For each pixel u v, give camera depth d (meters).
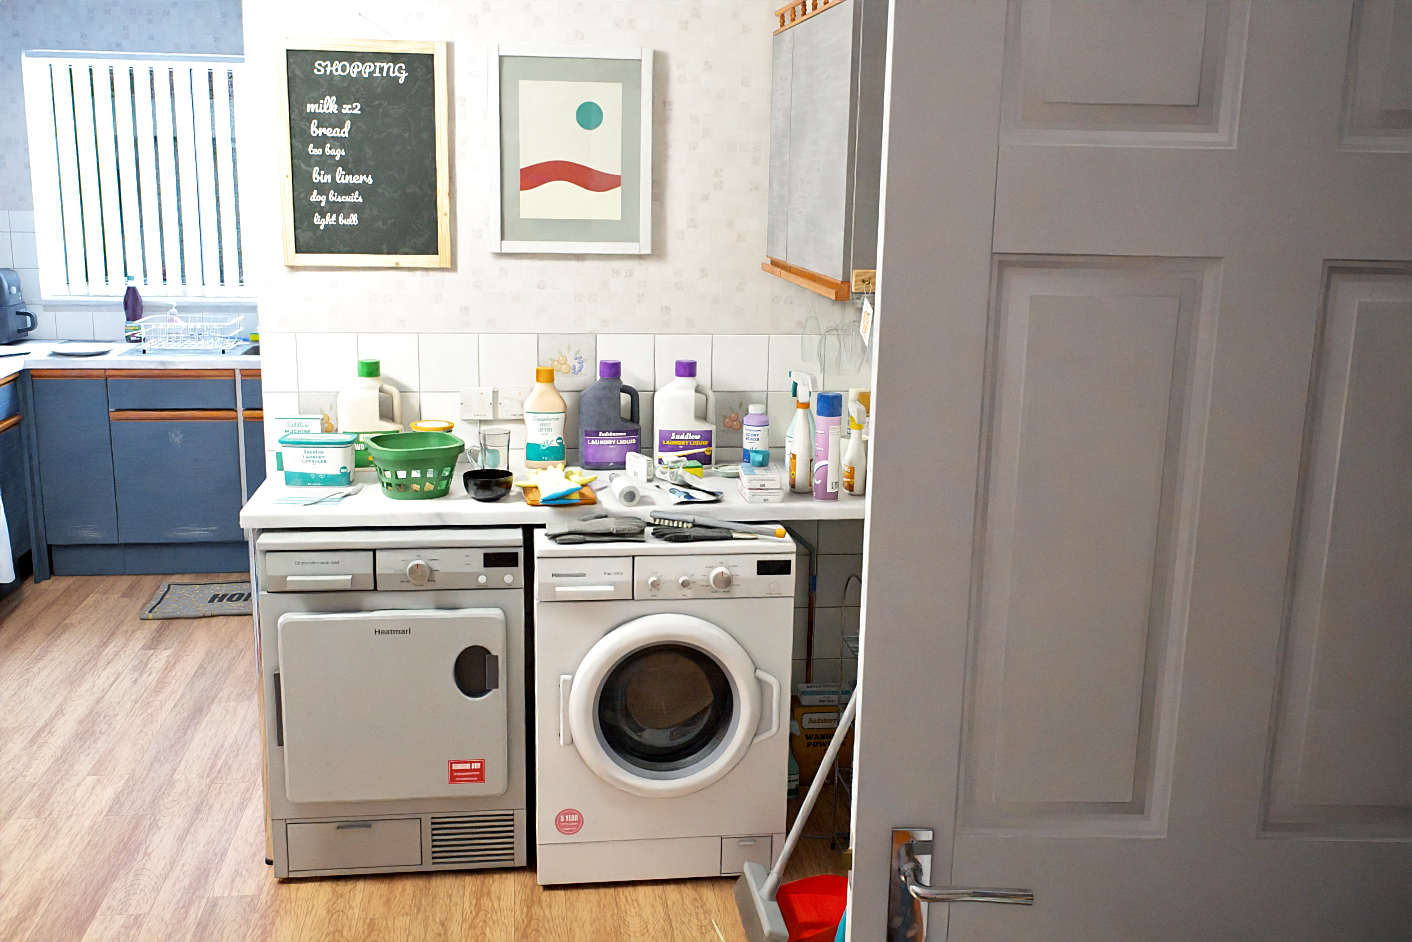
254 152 3.460
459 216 3.560
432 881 3.310
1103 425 1.290
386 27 3.436
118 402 5.481
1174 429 1.297
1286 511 1.309
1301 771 1.370
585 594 3.088
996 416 1.295
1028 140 1.234
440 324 3.614
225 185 5.926
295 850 3.265
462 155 3.528
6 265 5.849
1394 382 1.284
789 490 3.454
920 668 1.339
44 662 4.692
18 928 3.074
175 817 3.606
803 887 3.276
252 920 3.125
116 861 3.375
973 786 1.378
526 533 3.762
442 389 3.646
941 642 1.333
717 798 3.276
